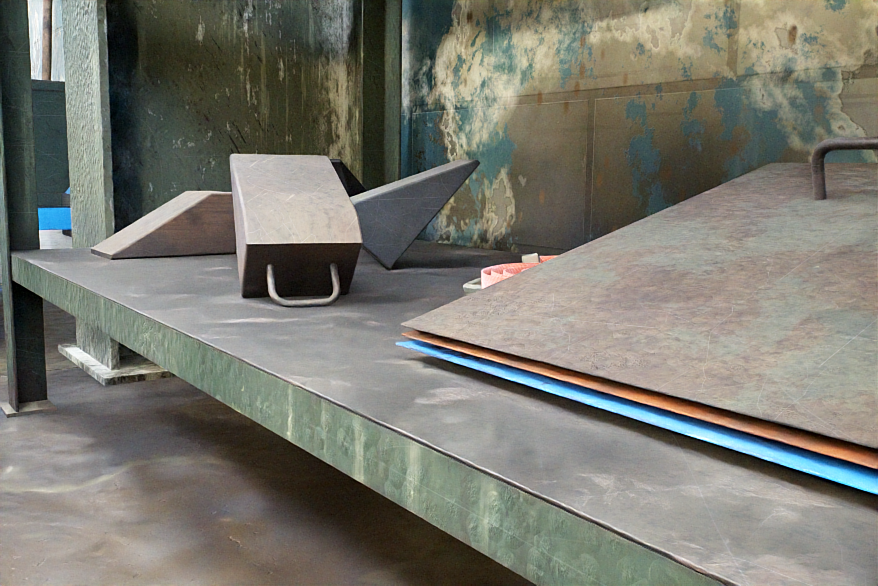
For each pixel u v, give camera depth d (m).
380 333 0.564
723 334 0.383
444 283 0.818
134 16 1.309
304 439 0.428
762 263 0.463
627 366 0.371
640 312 0.429
